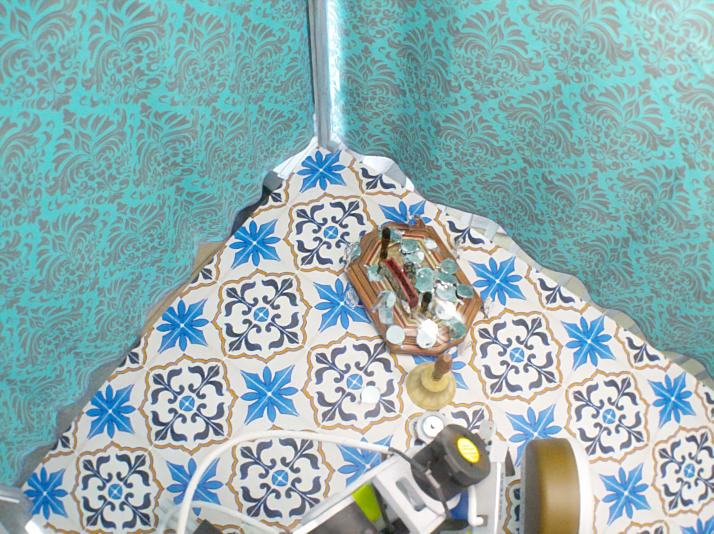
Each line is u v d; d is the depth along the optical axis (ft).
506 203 3.336
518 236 3.433
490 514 1.714
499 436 3.009
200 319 3.283
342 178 3.691
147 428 3.008
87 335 2.780
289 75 3.113
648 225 2.605
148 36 2.019
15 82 1.632
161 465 2.924
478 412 3.067
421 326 3.075
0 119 1.665
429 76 2.821
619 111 2.215
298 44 2.974
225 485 2.890
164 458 2.941
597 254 3.113
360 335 3.252
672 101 2.010
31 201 1.985
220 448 1.791
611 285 3.110
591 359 3.189
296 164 5.320
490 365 3.179
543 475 2.176
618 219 2.789
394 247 3.314
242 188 3.415
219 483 2.893
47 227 2.138
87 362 3.023
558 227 3.070
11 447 2.715
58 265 2.309
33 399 2.740
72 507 2.794
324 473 2.927
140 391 3.096
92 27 1.808
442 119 2.954
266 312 3.306
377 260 3.279
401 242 3.275
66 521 2.757
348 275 3.304
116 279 2.820
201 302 3.328
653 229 2.582
